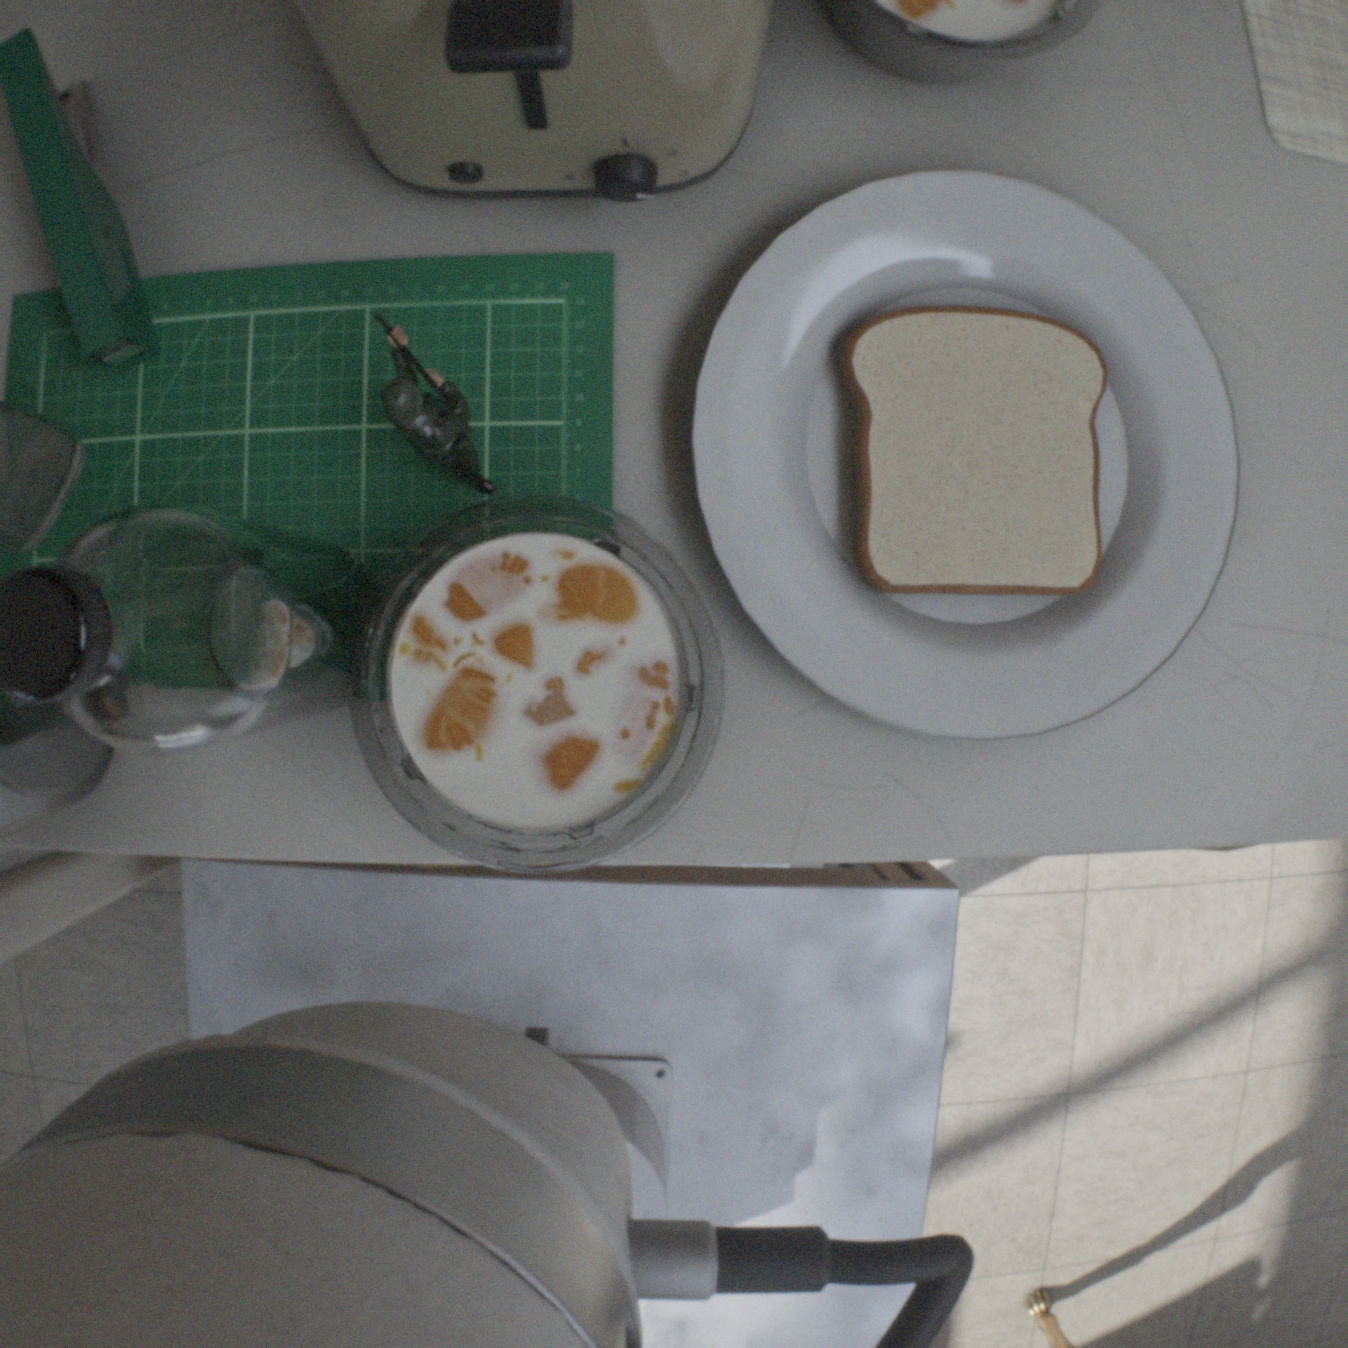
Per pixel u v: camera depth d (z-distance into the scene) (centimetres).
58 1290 5.6
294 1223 7.1
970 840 42.0
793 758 41.7
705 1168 58.4
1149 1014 136.9
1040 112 40.6
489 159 35.7
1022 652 40.1
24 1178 7.3
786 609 39.4
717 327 38.7
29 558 40.2
